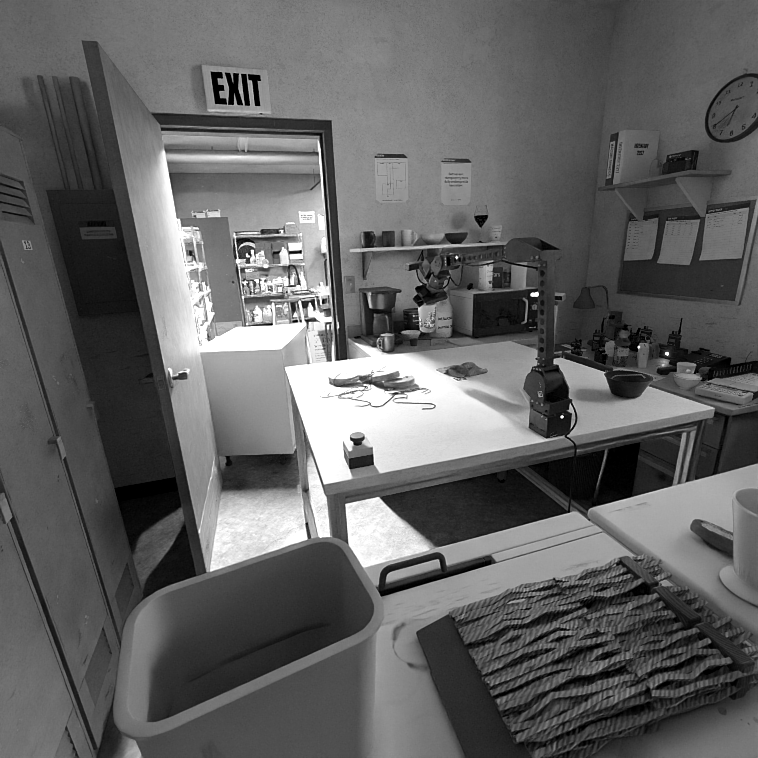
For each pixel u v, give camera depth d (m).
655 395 1.490
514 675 0.434
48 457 1.132
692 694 0.416
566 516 0.738
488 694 0.427
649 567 0.559
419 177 2.640
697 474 1.943
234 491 2.680
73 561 1.191
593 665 0.437
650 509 0.747
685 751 0.394
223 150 5.645
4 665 0.852
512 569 0.624
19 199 1.188
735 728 0.411
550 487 2.193
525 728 0.389
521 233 2.965
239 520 2.385
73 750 1.069
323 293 5.612
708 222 2.339
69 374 1.327
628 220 2.813
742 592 0.555
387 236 2.500
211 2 2.090
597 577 0.549
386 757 0.401
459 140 2.652
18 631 0.910
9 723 0.843
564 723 0.391
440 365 1.990
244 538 2.231
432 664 0.474
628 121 2.735
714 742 0.400
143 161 1.709
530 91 2.704
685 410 1.351
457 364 1.993
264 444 2.924
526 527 0.714
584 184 3.009
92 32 1.987
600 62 2.793
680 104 2.412
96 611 1.290
